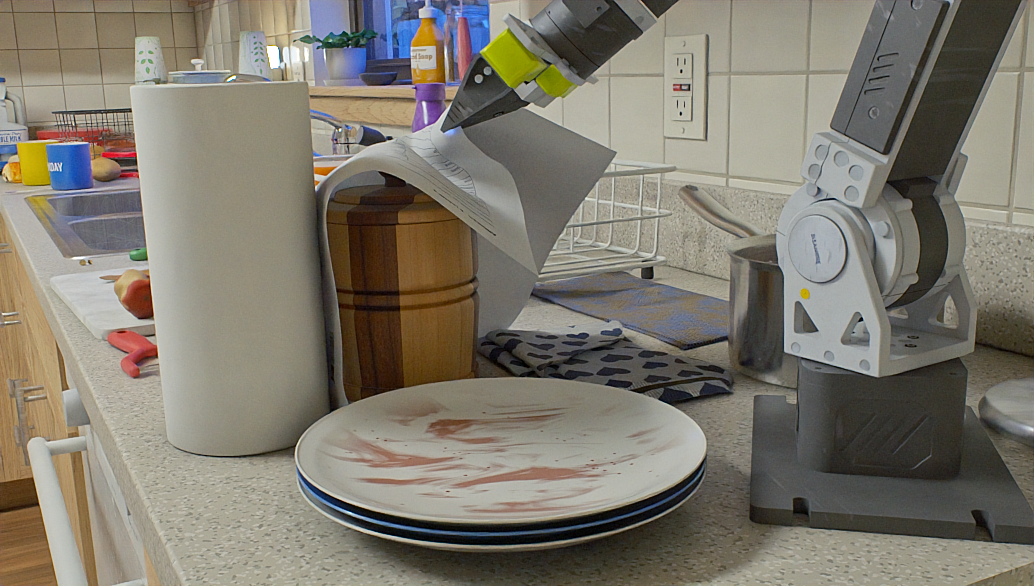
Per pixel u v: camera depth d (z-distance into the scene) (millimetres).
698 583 445
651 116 1177
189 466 595
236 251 581
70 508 1502
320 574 462
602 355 772
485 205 706
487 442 570
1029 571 457
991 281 787
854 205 511
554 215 807
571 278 1085
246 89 566
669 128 1142
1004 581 450
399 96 1753
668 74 1131
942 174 534
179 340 598
